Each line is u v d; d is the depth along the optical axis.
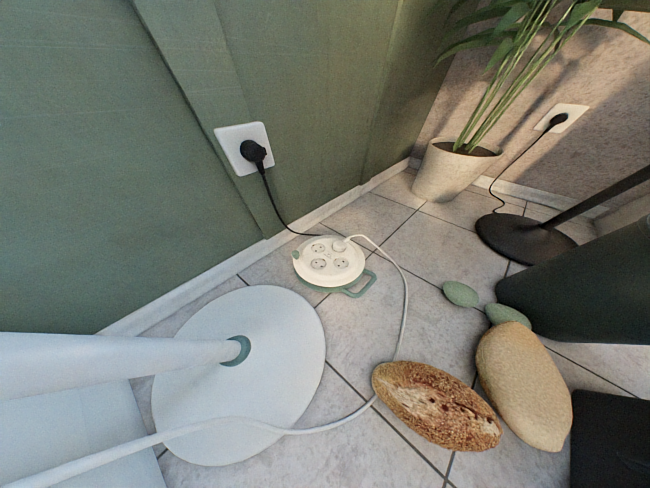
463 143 0.638
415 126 0.725
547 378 0.251
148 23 0.153
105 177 0.198
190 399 0.259
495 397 0.256
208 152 0.254
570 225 0.608
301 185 0.446
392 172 0.839
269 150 0.302
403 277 0.443
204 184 0.278
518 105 0.579
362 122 0.462
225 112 0.232
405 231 0.572
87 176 0.188
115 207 0.219
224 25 0.190
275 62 0.244
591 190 0.603
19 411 0.182
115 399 0.259
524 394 0.241
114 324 0.314
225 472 0.232
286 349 0.304
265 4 0.202
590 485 0.215
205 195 0.289
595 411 0.256
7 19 0.120
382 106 0.467
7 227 0.172
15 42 0.126
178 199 0.264
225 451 0.230
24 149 0.153
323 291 0.405
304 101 0.310
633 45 0.414
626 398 0.244
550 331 0.330
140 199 0.232
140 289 0.311
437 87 0.646
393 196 0.721
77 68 0.148
